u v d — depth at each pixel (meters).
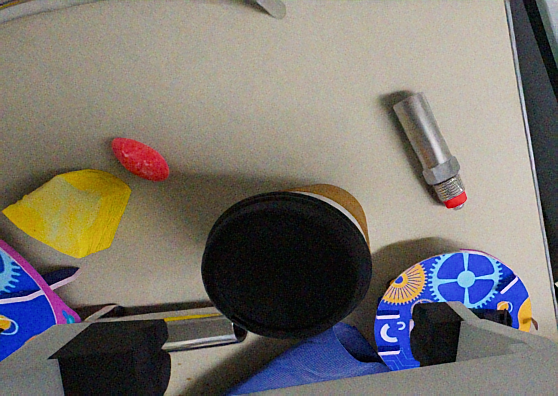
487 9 0.207
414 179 0.236
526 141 0.245
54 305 0.189
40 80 0.178
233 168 0.210
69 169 0.194
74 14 0.172
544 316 0.309
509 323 0.244
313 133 0.212
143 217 0.210
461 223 0.257
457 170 0.224
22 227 0.182
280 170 0.216
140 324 0.070
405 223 0.247
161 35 0.181
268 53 0.192
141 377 0.068
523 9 0.697
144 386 0.068
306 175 0.220
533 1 0.295
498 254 0.274
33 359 0.056
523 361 0.058
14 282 0.180
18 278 0.180
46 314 0.189
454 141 0.232
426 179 0.226
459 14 0.205
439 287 0.235
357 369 0.256
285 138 0.209
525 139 0.243
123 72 0.183
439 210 0.249
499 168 0.247
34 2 0.160
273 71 0.196
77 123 0.187
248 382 0.233
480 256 0.233
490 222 0.262
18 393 0.053
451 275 0.234
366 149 0.222
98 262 0.214
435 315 0.094
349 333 0.265
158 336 0.072
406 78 0.211
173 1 0.177
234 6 0.182
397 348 0.242
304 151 0.214
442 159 0.215
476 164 0.242
